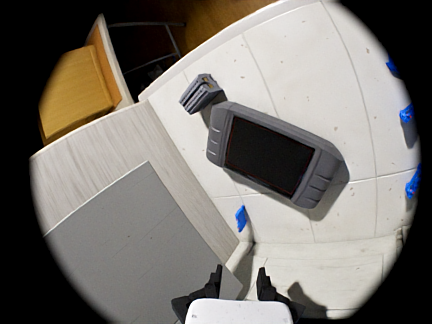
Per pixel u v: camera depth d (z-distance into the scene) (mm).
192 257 274
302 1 191
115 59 651
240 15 931
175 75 369
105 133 345
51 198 229
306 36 220
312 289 271
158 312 200
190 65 340
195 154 443
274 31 240
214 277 214
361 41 178
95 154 319
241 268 402
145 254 226
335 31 193
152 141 425
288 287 301
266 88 294
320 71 237
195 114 390
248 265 403
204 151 424
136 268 209
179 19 1118
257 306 150
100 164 322
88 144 312
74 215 175
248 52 277
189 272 261
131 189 244
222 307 148
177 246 264
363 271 239
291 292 287
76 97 602
